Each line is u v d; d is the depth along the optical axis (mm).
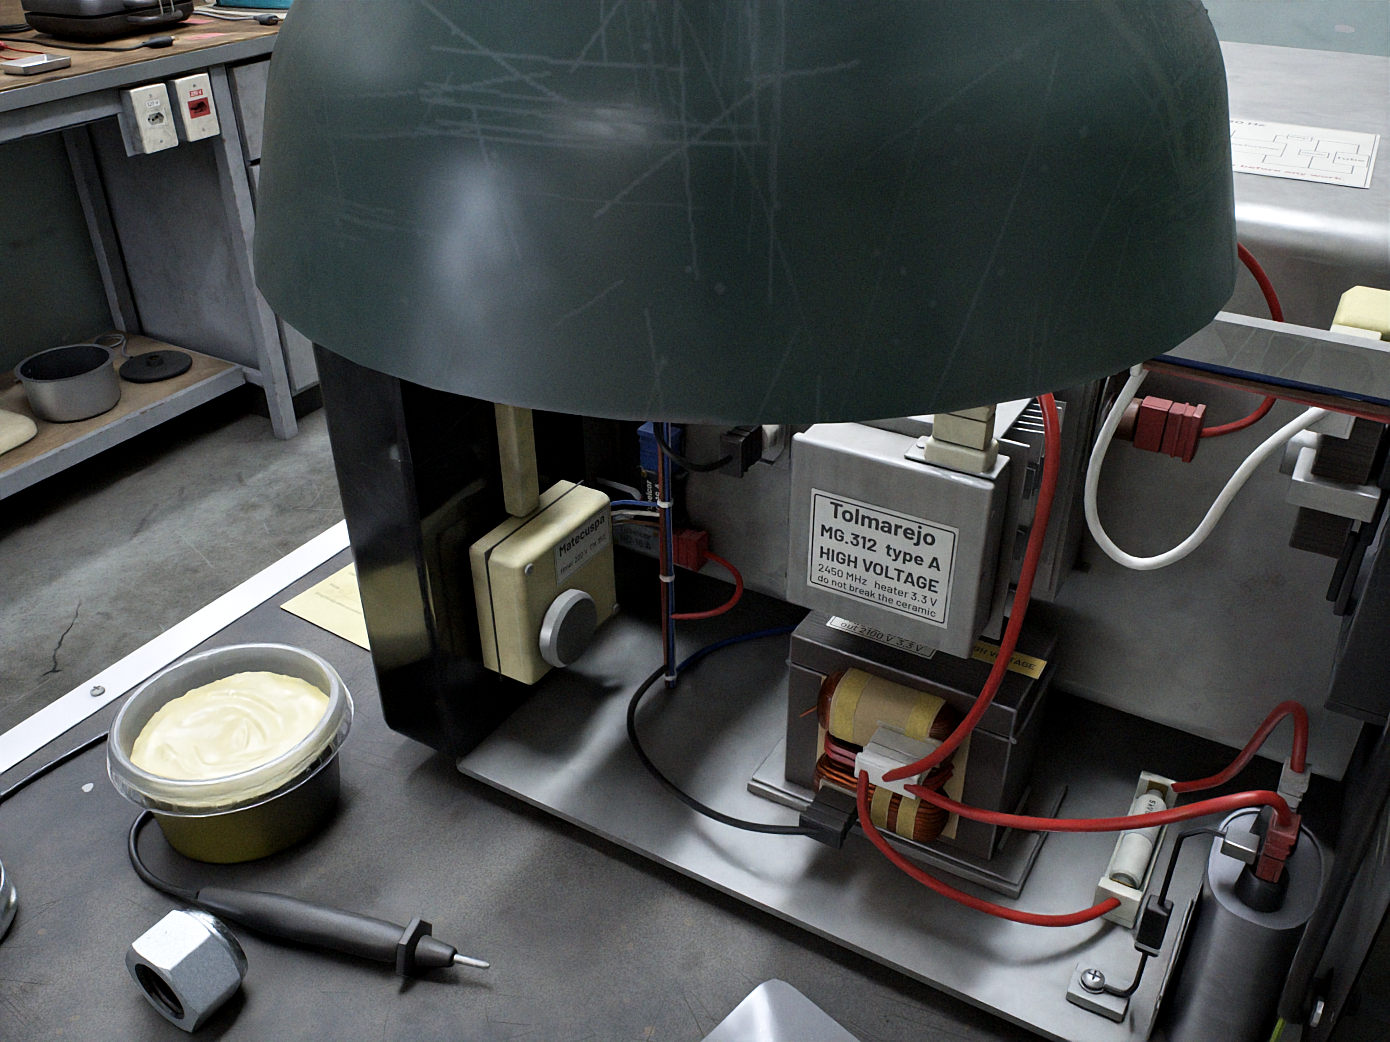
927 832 456
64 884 490
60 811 525
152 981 434
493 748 536
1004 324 134
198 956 420
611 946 463
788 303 128
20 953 460
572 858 502
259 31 2417
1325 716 449
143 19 2331
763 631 604
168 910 478
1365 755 476
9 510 2507
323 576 683
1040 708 474
